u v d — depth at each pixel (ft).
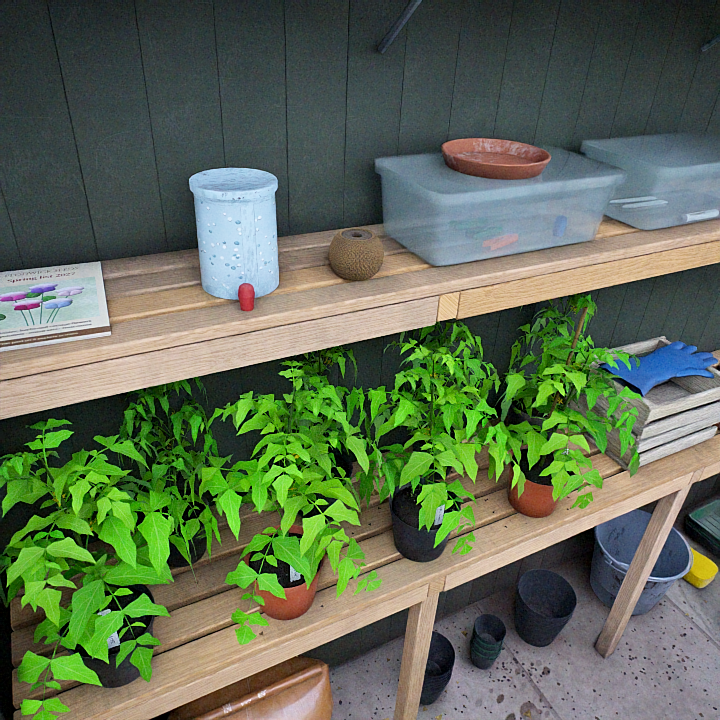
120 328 2.317
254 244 2.457
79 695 2.882
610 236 3.476
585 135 3.819
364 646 5.775
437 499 2.908
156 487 3.180
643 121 3.985
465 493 3.321
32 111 2.434
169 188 2.827
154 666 3.017
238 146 2.874
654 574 6.583
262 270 2.538
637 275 3.424
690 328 5.558
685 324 5.488
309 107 2.934
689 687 5.678
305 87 2.877
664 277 4.972
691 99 4.083
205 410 3.556
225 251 2.443
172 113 2.672
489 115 3.422
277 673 4.619
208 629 3.214
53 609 2.157
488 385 3.643
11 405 2.148
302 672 4.548
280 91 2.834
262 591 3.121
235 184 2.408
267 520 3.853
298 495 2.881
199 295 2.580
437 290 2.793
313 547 3.030
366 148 3.180
